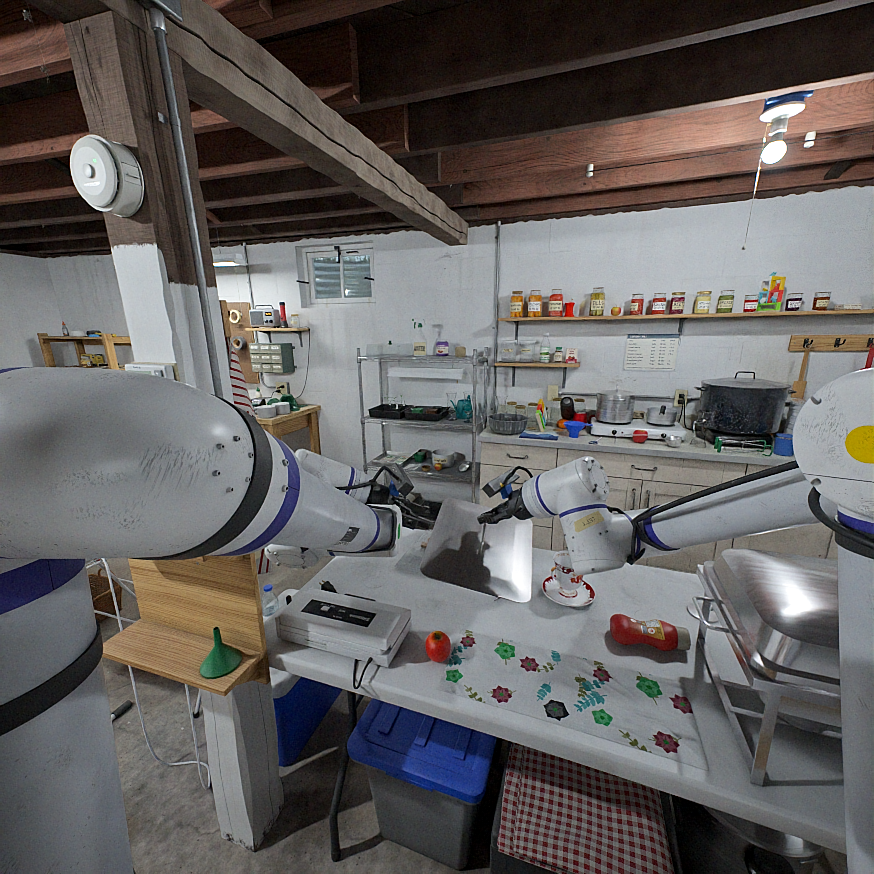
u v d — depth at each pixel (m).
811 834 0.731
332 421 3.700
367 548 0.745
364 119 1.740
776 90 1.361
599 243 2.696
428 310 3.168
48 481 0.213
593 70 1.494
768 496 0.591
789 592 0.817
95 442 0.217
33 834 0.297
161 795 1.487
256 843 1.324
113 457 0.218
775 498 0.582
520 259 2.870
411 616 1.211
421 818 1.247
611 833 1.037
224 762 1.261
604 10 1.130
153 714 1.787
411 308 3.208
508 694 0.956
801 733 0.875
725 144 1.748
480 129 1.652
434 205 2.311
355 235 3.230
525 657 1.059
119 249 0.913
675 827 1.146
